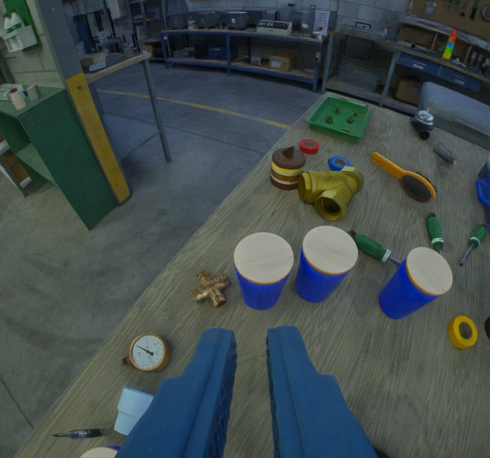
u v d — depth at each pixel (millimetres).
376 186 635
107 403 316
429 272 319
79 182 1360
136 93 3214
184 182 1866
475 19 1775
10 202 1797
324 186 543
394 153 745
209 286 432
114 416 304
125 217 1646
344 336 390
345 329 398
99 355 366
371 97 2674
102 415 303
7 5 760
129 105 2928
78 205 1414
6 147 1521
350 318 411
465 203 597
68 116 1124
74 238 1529
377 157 666
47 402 869
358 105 911
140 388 337
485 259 472
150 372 345
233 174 1915
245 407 324
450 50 1962
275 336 75
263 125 2422
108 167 1474
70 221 1630
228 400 55
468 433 254
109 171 1494
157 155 2116
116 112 2813
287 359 59
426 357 351
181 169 1971
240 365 366
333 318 413
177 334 398
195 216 1642
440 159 738
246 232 539
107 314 1198
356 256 342
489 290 419
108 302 1243
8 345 1022
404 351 363
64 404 305
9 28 806
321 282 357
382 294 410
